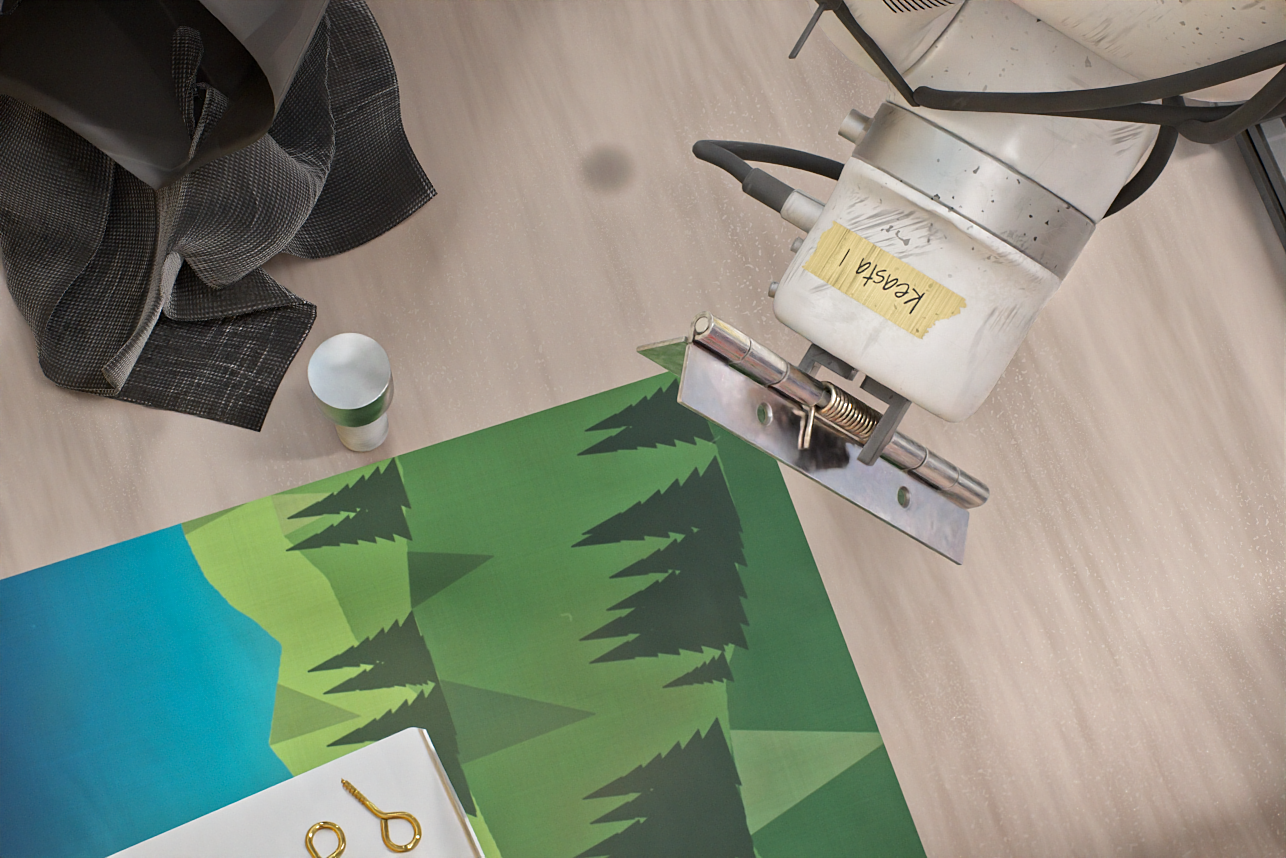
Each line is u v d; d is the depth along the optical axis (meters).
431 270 1.163
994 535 1.128
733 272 1.164
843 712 1.102
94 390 1.138
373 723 1.099
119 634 1.109
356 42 1.192
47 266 1.151
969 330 0.907
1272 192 1.165
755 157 0.955
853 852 1.084
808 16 1.202
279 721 1.098
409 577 1.118
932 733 1.102
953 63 0.890
